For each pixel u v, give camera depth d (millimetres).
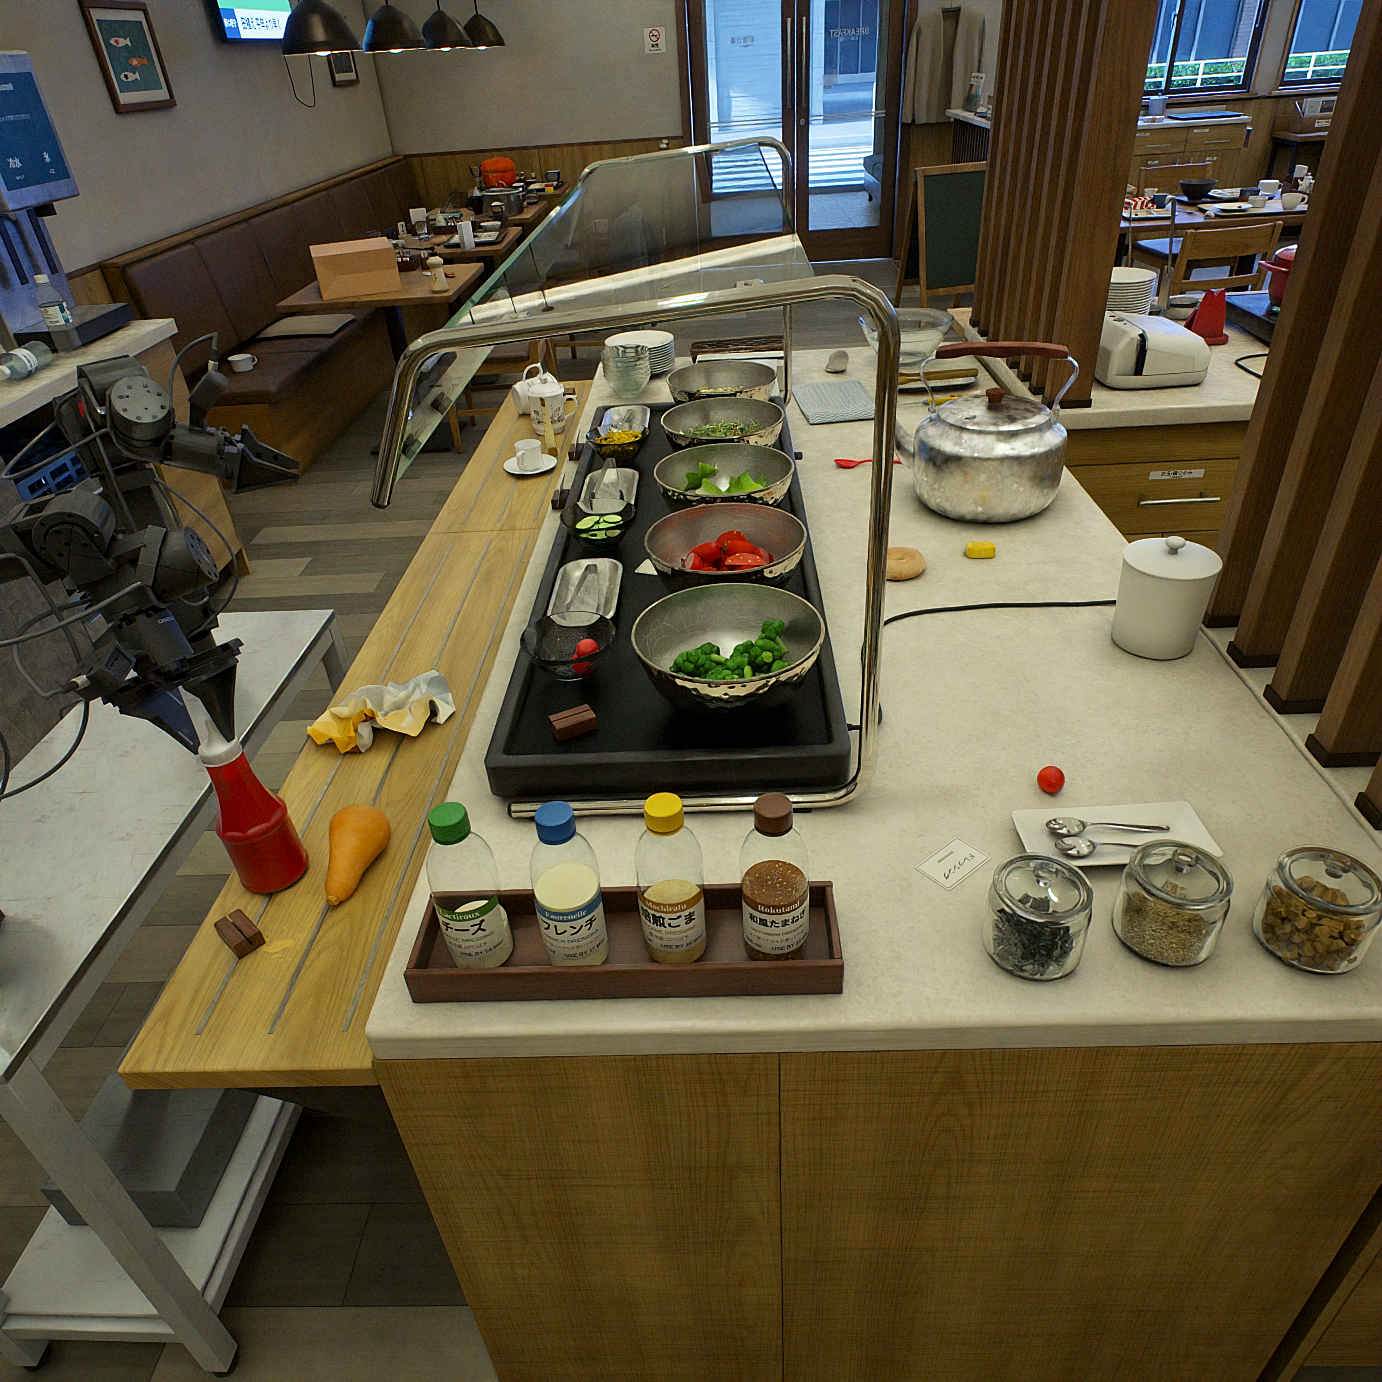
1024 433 1592
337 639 1756
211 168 4634
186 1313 1255
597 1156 973
